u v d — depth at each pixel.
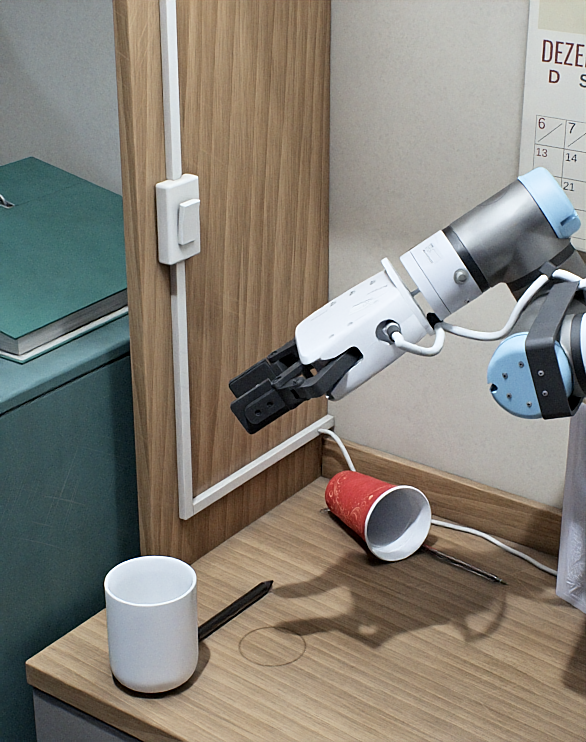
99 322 1.406
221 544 1.515
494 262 1.164
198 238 1.333
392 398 1.568
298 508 1.583
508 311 1.444
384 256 1.511
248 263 1.435
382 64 1.434
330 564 1.479
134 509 1.449
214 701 1.275
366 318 1.156
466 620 1.388
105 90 1.667
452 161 1.424
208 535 1.492
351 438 1.622
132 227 1.289
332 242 1.546
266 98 1.394
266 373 1.236
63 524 1.364
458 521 1.553
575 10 1.287
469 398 1.507
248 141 1.387
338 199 1.522
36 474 1.317
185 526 1.454
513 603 1.415
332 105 1.486
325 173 1.508
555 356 1.052
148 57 1.242
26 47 1.720
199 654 1.338
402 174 1.464
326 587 1.440
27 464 1.303
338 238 1.539
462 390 1.509
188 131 1.310
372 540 1.511
